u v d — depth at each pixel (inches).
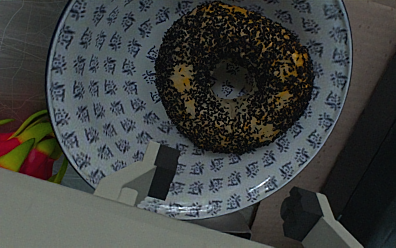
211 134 9.57
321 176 14.59
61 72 7.48
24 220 3.16
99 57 8.81
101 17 7.76
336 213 13.37
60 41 7.09
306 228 5.39
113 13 8.18
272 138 9.63
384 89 12.17
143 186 4.97
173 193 10.22
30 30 9.38
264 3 9.31
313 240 5.33
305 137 10.24
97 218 3.43
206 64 8.93
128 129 10.31
